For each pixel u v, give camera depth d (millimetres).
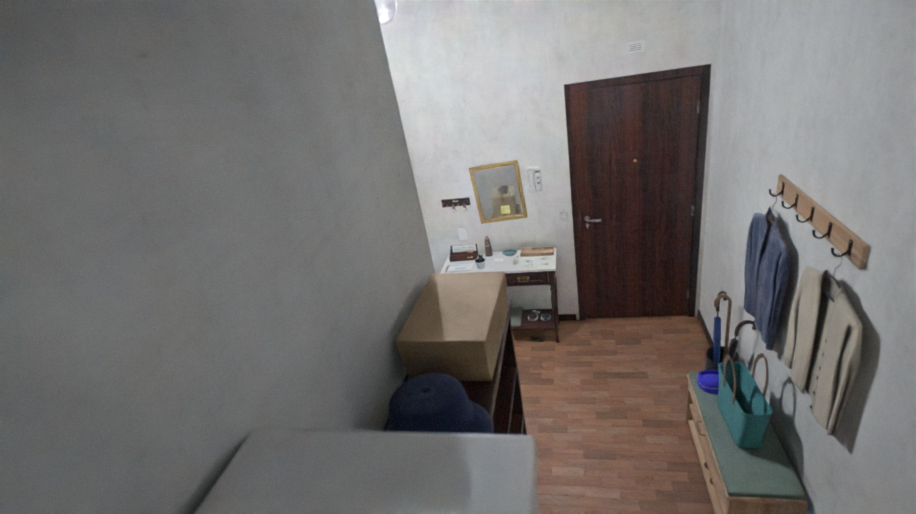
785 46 2280
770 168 2542
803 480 2376
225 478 655
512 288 4534
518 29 3469
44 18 498
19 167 468
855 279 1817
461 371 1285
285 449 684
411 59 3700
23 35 478
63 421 493
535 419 3562
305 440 694
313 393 944
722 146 3337
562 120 3719
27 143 476
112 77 569
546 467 3181
